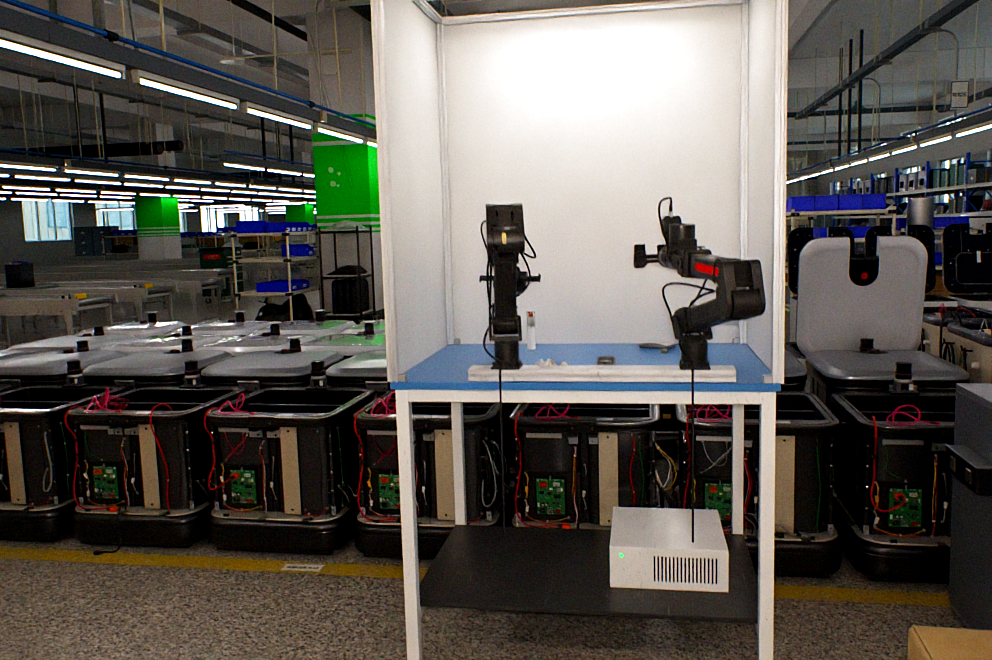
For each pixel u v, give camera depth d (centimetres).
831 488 273.7
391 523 296.8
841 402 298.5
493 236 183.5
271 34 1314.2
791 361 349.5
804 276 375.4
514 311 199.2
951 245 680.9
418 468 300.4
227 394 345.6
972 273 677.1
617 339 259.5
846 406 292.1
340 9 1008.8
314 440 304.3
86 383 386.4
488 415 295.4
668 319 256.1
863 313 373.4
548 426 282.3
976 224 928.7
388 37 206.8
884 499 271.9
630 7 245.6
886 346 376.6
